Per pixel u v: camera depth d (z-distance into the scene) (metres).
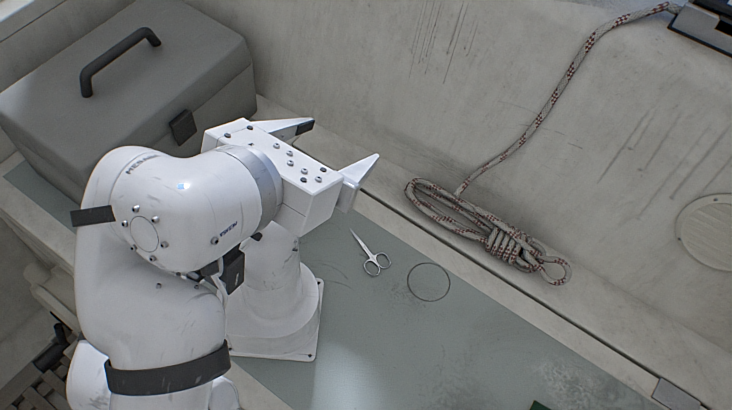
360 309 0.896
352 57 0.945
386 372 0.848
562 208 0.907
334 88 1.005
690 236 0.802
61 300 1.017
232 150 0.479
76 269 0.464
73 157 0.813
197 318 0.448
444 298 0.910
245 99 1.031
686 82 0.702
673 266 0.853
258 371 0.842
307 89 1.039
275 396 0.826
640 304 0.919
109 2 1.023
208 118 0.971
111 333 0.452
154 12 0.968
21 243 1.154
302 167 0.524
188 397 0.466
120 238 0.457
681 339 0.891
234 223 0.445
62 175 0.867
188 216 0.411
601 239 0.898
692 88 0.701
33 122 0.842
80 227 0.456
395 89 0.940
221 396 0.575
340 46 0.944
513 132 0.876
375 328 0.881
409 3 0.835
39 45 0.956
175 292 0.456
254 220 0.470
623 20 0.717
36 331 1.275
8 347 1.255
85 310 0.463
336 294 0.907
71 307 1.018
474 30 0.810
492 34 0.800
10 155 1.024
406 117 0.963
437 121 0.936
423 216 0.987
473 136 0.918
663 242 0.840
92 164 0.813
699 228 0.789
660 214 0.818
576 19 0.736
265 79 1.078
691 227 0.794
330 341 0.869
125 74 0.896
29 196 0.977
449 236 0.969
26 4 0.902
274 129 0.598
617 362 0.869
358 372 0.846
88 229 0.451
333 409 0.818
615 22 0.716
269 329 0.795
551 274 0.940
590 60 0.752
